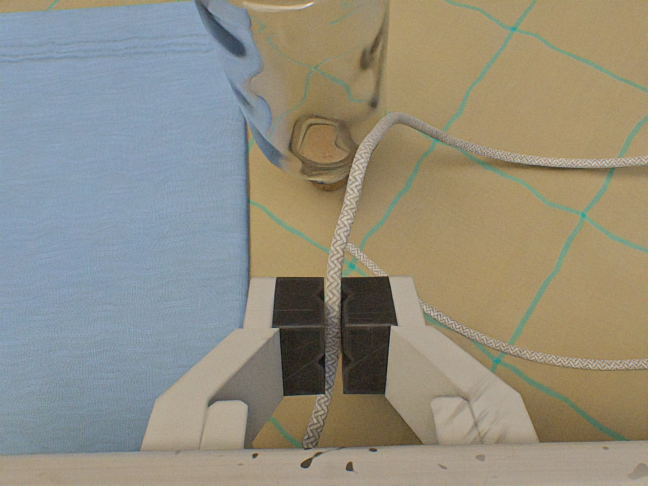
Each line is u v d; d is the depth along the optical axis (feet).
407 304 0.329
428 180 0.628
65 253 0.615
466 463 0.207
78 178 0.648
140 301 0.593
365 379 0.338
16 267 0.612
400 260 0.600
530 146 0.631
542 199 0.609
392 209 0.620
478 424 0.251
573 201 0.606
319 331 0.316
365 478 0.200
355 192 0.358
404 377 0.316
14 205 0.639
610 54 0.662
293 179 0.642
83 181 0.646
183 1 0.723
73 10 0.733
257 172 0.648
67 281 0.604
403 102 0.663
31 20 0.732
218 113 0.663
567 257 0.586
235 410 0.257
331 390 0.362
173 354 0.571
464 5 0.703
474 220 0.607
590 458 0.209
